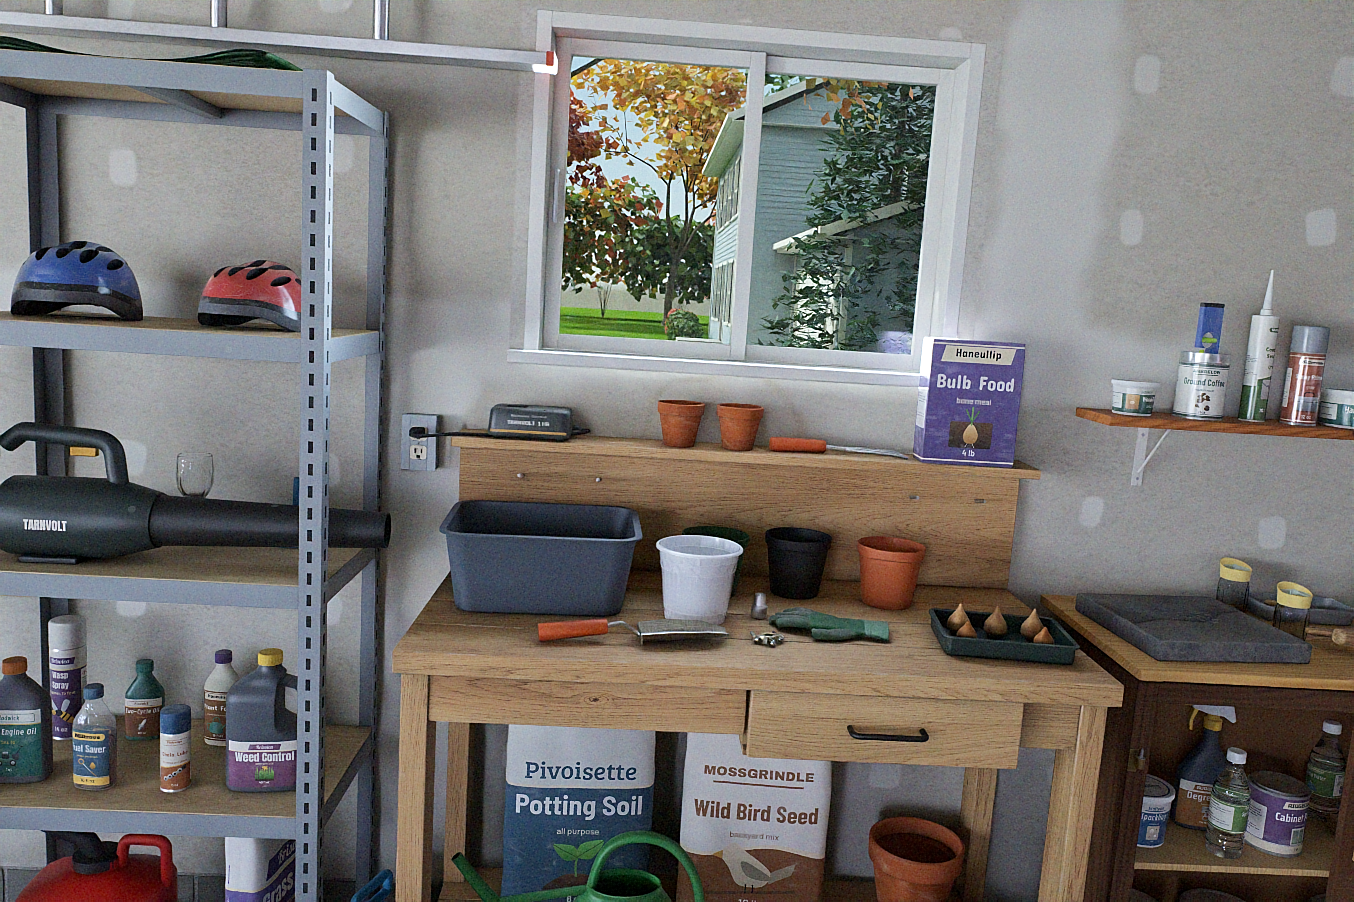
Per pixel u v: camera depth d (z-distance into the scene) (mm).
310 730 1796
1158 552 2235
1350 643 1823
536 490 2143
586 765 2020
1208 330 2077
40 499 1769
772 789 2049
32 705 1861
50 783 1886
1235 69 2091
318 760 1804
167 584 1751
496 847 2279
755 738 1676
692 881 1862
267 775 1893
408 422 2090
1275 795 1967
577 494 2147
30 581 1742
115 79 1629
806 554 2010
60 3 1940
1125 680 1889
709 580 1810
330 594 1826
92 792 1864
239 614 2181
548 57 1956
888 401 2165
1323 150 2121
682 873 2095
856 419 2168
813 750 1683
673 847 1846
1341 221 2144
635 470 2144
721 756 2047
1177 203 2126
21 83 1883
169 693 2201
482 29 2027
